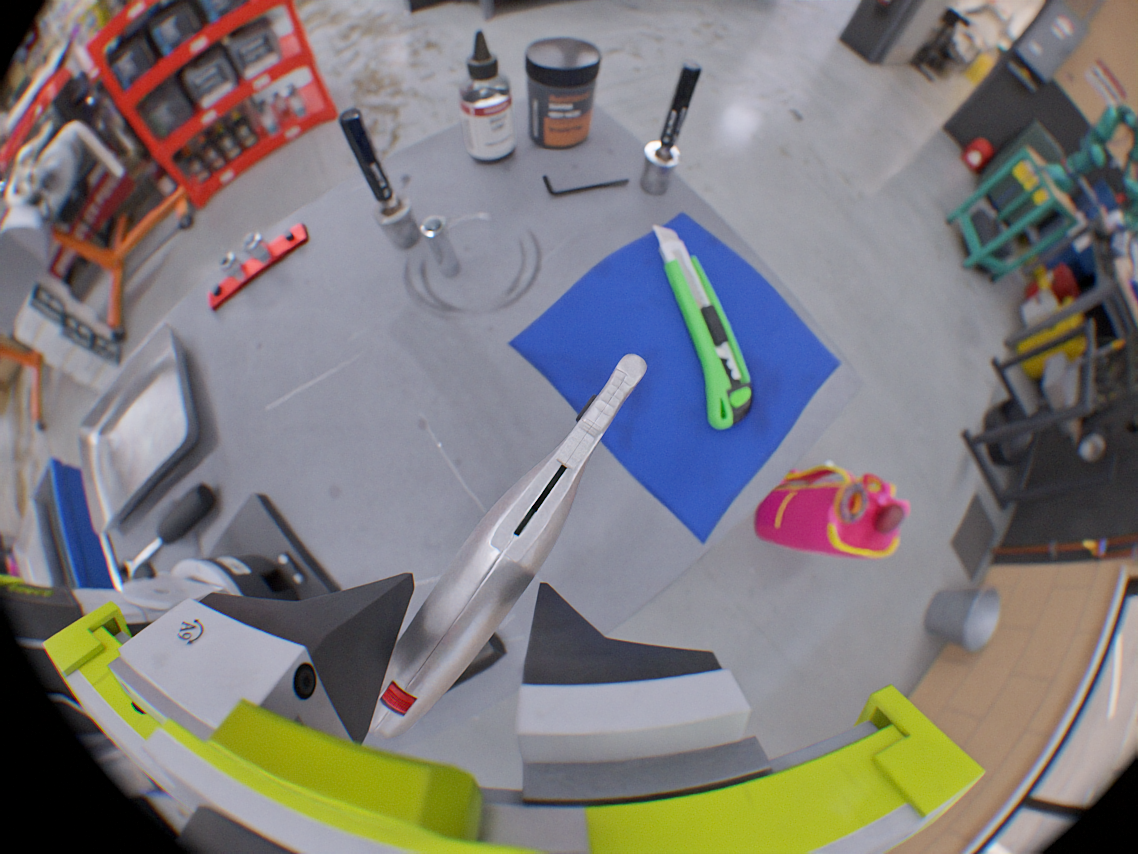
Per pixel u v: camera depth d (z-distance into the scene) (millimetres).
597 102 1692
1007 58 1535
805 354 342
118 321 866
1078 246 1530
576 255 346
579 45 315
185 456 219
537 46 307
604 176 386
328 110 1411
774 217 1566
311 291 297
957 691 709
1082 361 890
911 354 1430
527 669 57
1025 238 2049
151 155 1014
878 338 1426
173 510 179
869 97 2306
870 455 1235
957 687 726
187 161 1010
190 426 208
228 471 227
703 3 2481
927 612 1013
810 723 843
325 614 62
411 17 1930
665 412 305
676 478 287
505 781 680
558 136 374
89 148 402
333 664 51
